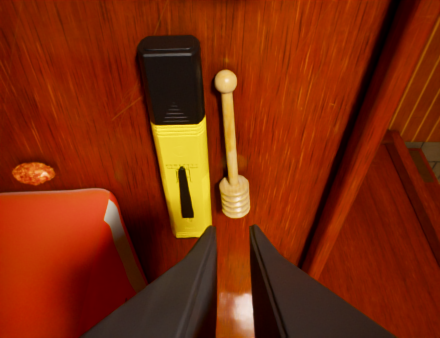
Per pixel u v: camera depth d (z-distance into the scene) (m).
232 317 0.456
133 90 0.217
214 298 0.115
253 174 0.271
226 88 0.203
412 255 1.085
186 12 0.185
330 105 0.228
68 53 0.199
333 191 0.271
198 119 0.209
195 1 0.181
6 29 0.189
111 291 0.278
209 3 0.182
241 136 0.244
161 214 0.303
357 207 1.194
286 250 0.347
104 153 0.252
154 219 0.308
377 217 1.171
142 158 0.257
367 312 0.969
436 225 1.151
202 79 0.199
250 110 0.229
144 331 0.070
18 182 0.271
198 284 0.088
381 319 0.958
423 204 1.205
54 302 0.216
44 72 0.207
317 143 0.250
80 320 0.215
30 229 0.255
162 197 0.287
